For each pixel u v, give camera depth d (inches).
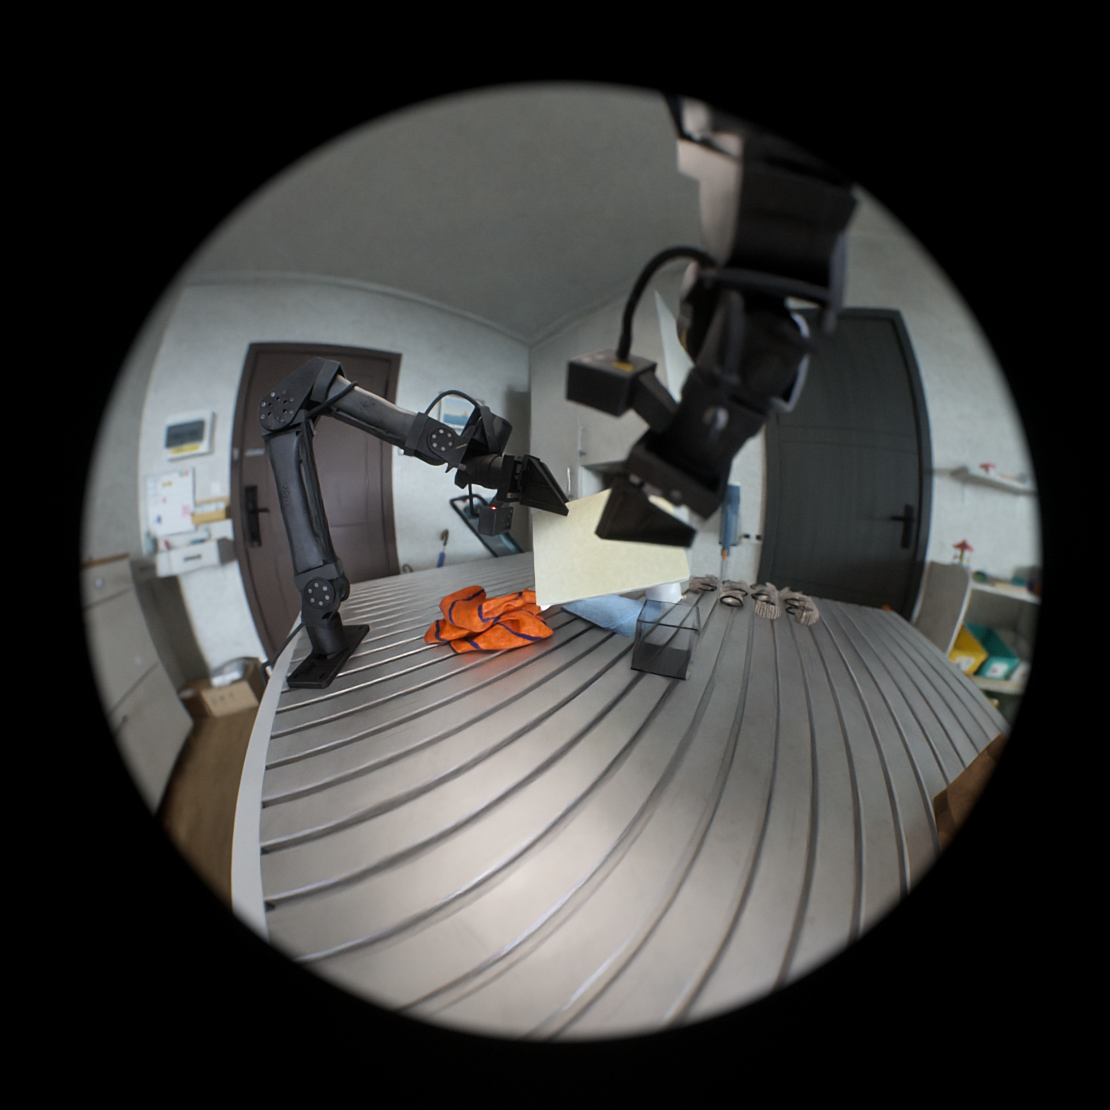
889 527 19.41
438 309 45.71
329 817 2.77
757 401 3.49
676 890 2.17
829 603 16.28
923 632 12.60
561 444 49.01
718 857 2.60
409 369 47.45
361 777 4.52
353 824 3.11
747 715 7.25
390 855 2.54
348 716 6.82
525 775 5.95
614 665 12.04
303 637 11.64
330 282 20.70
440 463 13.66
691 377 4.20
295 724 5.29
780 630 13.37
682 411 4.97
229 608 23.80
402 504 55.66
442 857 2.94
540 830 4.12
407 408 50.58
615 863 3.28
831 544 28.68
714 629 14.96
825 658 9.09
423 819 3.88
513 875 2.81
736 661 11.03
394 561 55.86
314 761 4.26
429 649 13.36
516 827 4.16
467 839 3.60
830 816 2.07
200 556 15.27
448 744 6.80
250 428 22.60
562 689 10.30
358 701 7.82
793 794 3.40
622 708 8.93
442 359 53.11
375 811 3.72
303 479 8.19
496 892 2.32
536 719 8.57
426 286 36.46
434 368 52.38
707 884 2.01
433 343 49.45
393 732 6.76
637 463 5.73
